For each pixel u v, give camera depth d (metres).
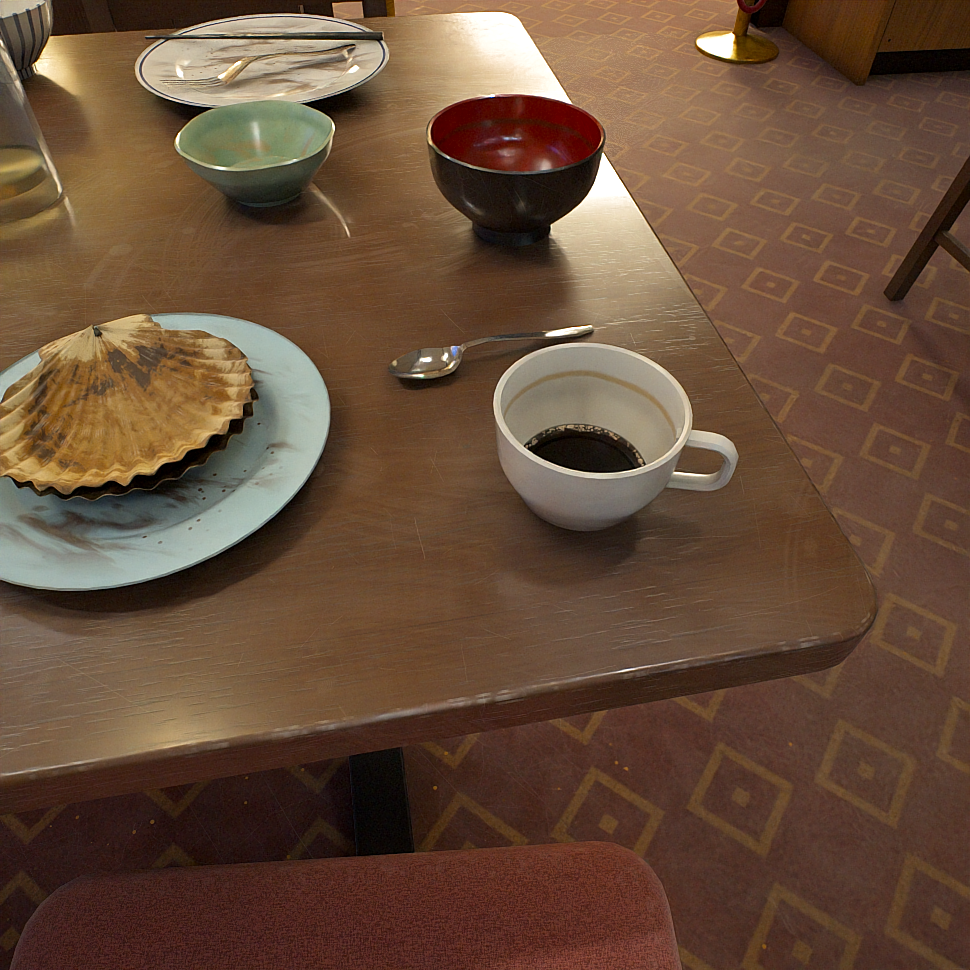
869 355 1.583
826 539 0.354
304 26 0.755
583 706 0.320
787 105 2.414
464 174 0.458
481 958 0.474
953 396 1.502
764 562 0.345
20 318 0.457
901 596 1.188
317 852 0.930
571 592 0.333
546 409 0.373
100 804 0.963
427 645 0.315
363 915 0.490
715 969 0.853
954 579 1.211
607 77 2.540
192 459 0.357
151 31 0.781
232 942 0.478
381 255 0.507
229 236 0.521
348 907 0.494
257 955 0.473
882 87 2.527
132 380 0.390
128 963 0.469
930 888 0.911
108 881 0.507
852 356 1.580
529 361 0.349
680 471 0.382
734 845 0.942
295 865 0.521
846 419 1.453
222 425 0.351
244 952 0.474
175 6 1.127
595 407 0.376
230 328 0.429
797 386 1.514
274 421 0.385
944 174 2.123
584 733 1.035
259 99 0.639
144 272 0.491
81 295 0.474
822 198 2.019
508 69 0.723
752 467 0.384
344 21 0.757
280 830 0.946
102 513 0.349
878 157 2.184
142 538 0.334
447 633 0.319
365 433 0.396
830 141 2.247
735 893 0.906
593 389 0.371
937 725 1.048
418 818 0.959
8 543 0.329
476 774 0.996
